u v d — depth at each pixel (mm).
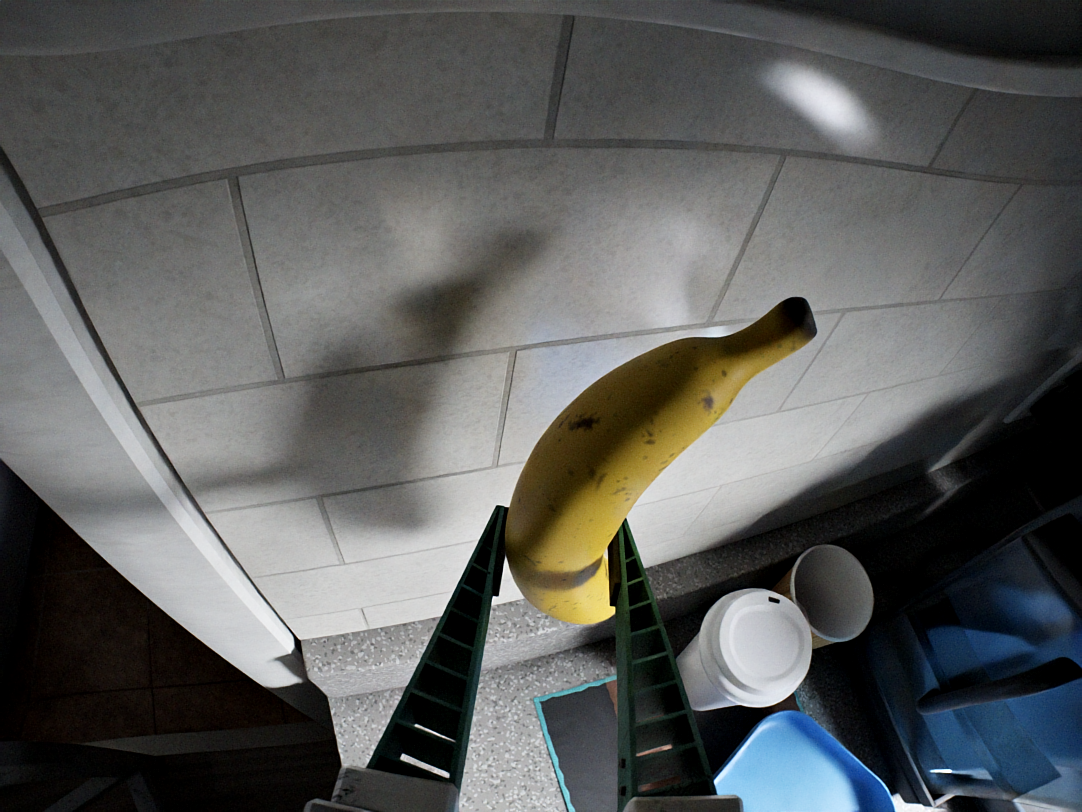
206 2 86
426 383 200
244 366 169
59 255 126
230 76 102
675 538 411
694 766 121
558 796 411
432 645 148
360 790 106
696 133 146
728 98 139
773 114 145
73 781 989
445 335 184
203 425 184
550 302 185
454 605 163
